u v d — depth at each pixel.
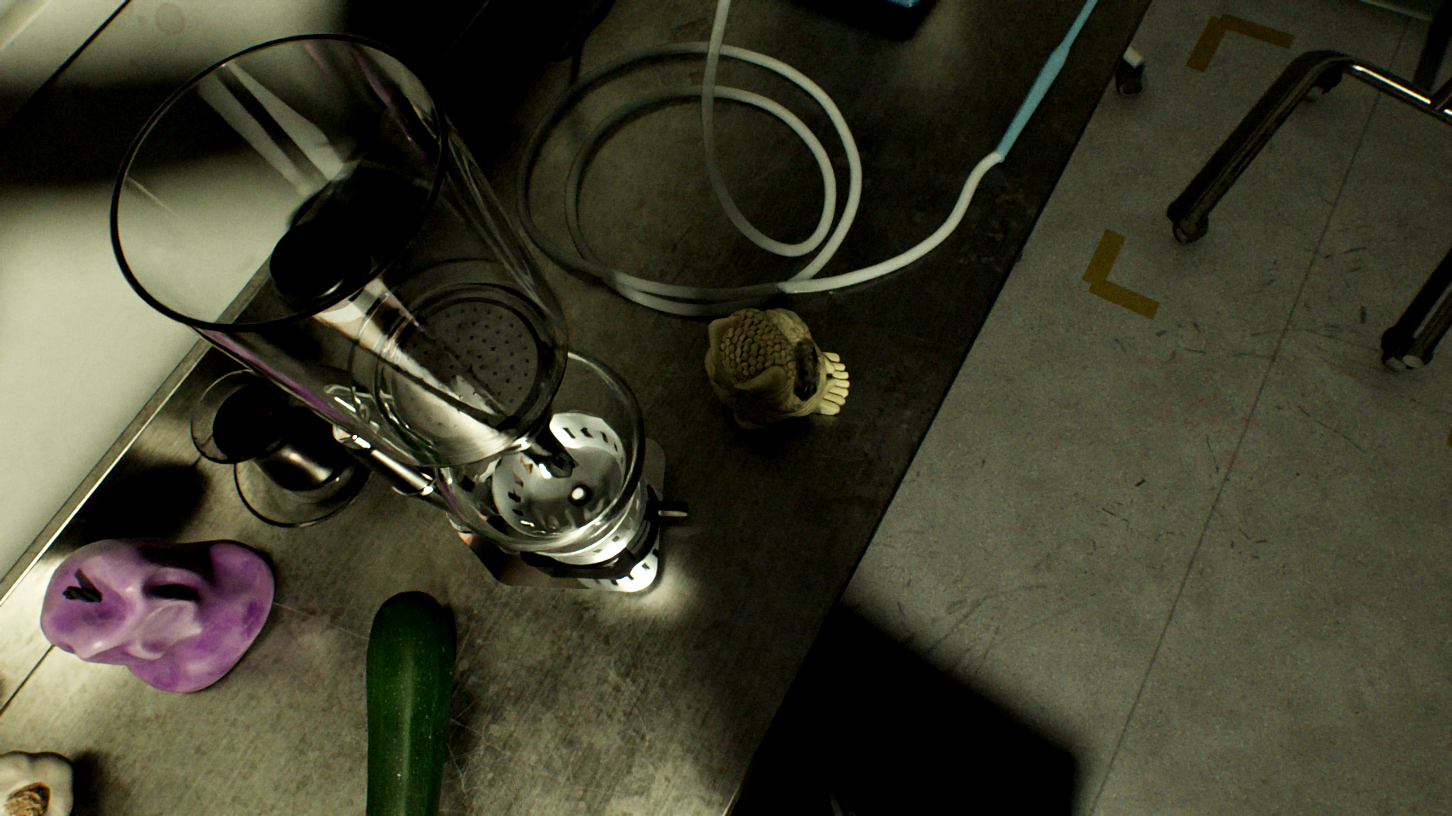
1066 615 1.318
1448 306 1.330
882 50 0.683
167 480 0.596
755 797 1.271
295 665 0.552
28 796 0.500
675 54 0.703
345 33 0.583
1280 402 1.404
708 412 0.585
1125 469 1.390
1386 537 1.312
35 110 0.437
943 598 1.346
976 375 1.475
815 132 0.661
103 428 0.556
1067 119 0.641
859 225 0.626
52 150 0.453
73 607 0.465
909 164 0.641
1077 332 1.484
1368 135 1.565
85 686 0.561
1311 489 1.349
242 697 0.548
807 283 0.597
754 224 0.636
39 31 0.408
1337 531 1.322
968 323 0.589
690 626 0.535
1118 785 1.228
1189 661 1.277
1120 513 1.366
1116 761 1.239
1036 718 1.270
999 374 1.471
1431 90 1.586
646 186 0.659
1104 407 1.431
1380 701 1.232
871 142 0.652
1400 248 1.479
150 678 0.536
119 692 0.557
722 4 0.563
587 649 0.536
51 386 0.512
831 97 0.671
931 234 0.610
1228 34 1.677
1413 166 1.533
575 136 0.683
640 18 0.721
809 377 0.530
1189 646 1.284
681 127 0.676
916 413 0.570
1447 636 1.254
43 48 0.413
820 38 0.694
